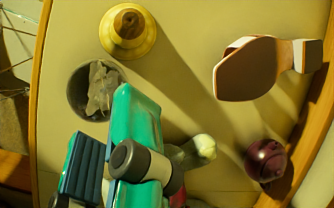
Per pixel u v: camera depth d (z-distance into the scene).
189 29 0.287
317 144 0.333
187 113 0.332
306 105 0.369
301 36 0.325
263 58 0.248
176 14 0.276
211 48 0.303
